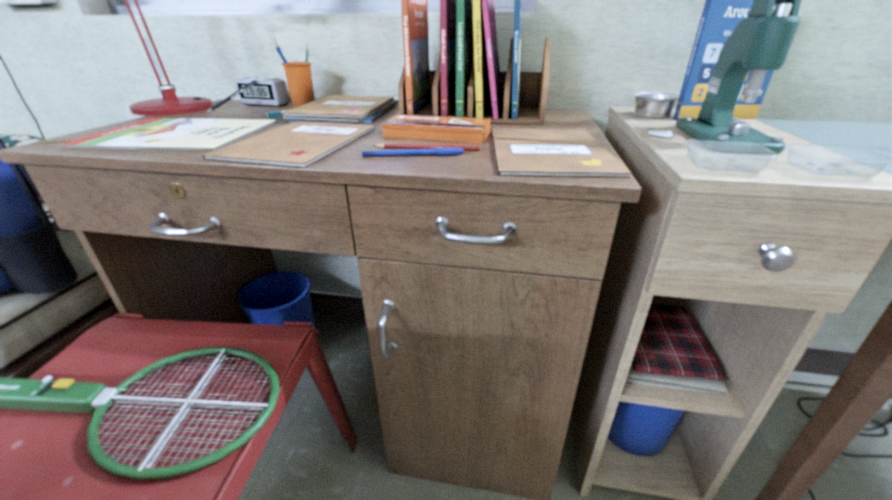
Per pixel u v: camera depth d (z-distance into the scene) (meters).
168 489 0.478
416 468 0.878
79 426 0.551
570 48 0.870
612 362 0.701
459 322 0.639
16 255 0.710
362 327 1.351
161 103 0.879
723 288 0.534
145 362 0.646
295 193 0.571
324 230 0.595
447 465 0.850
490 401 0.722
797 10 0.503
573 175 0.499
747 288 0.528
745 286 0.527
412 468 0.881
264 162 0.547
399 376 0.732
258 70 1.020
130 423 0.538
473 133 0.641
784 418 1.033
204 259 1.012
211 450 0.521
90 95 1.146
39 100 1.186
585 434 0.861
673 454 0.877
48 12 1.043
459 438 0.794
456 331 0.650
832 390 0.607
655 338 0.793
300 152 0.576
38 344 0.759
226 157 0.558
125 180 0.616
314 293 1.366
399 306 0.645
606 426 0.740
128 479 0.489
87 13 1.041
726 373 0.749
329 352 1.247
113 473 0.481
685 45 0.830
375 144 0.641
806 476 0.664
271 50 0.989
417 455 0.851
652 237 0.557
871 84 0.806
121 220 0.660
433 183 0.508
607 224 0.510
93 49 1.073
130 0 1.105
